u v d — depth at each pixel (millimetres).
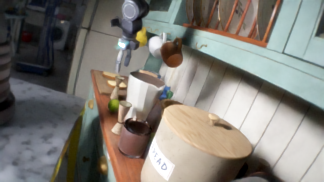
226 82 815
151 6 1151
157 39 768
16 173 311
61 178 1280
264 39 447
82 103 721
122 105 584
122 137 522
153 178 405
